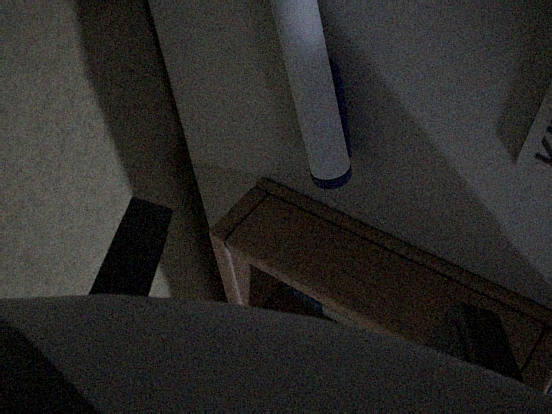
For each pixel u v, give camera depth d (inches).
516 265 8.22
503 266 8.38
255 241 9.59
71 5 9.21
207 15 8.78
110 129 10.73
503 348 2.45
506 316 8.32
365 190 9.12
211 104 10.09
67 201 10.59
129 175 11.53
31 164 9.73
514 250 8.07
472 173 7.67
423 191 8.40
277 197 10.20
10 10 8.50
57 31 9.19
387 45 7.22
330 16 7.46
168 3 9.13
